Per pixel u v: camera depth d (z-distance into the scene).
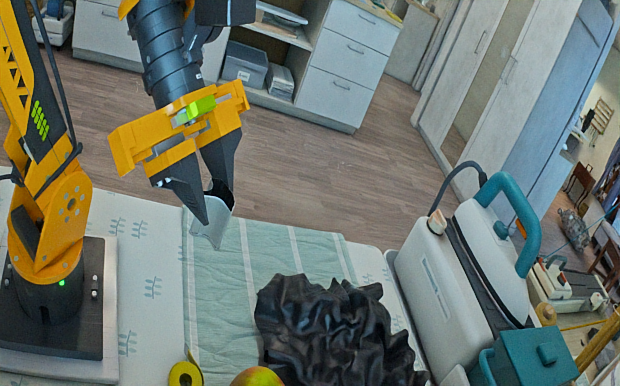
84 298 0.378
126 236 0.497
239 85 0.440
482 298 0.590
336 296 0.532
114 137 0.296
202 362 0.428
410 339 0.599
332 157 2.846
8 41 0.176
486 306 0.577
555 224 4.337
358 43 2.731
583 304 1.254
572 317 1.249
